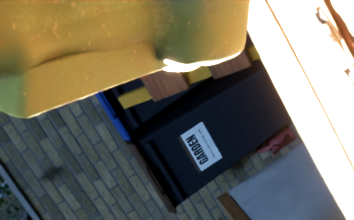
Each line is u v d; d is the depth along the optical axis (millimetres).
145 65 76
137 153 3241
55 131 3834
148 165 3304
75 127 3858
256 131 3444
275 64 389
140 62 75
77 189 3973
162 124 3322
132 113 3218
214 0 74
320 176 897
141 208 4116
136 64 74
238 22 79
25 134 3793
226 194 1030
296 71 352
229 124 3386
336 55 274
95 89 68
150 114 3248
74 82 65
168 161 3338
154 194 4111
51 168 3894
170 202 3363
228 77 3504
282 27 337
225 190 4229
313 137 402
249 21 388
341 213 769
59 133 3846
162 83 899
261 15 354
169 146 3318
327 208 801
